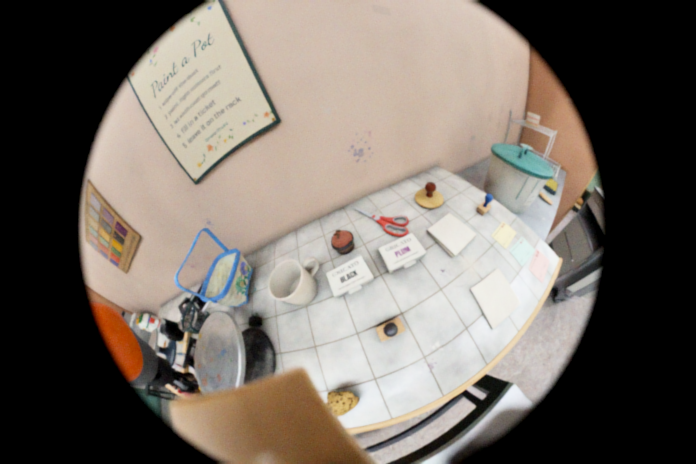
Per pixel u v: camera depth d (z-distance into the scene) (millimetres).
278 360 222
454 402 263
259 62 151
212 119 190
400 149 418
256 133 260
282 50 147
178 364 188
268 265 434
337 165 401
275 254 459
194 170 240
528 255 163
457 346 150
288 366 210
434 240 309
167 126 132
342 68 214
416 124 364
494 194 369
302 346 239
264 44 122
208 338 171
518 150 252
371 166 436
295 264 313
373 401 133
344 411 117
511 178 263
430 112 339
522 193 247
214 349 153
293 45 145
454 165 539
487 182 401
